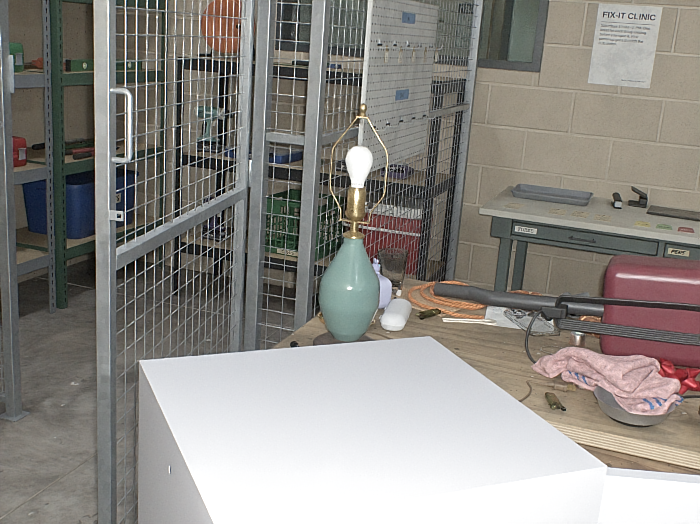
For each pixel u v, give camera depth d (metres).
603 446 1.536
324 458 0.828
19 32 4.261
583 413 1.605
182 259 5.019
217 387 0.970
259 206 2.506
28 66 4.211
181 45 4.705
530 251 4.286
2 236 2.873
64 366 3.523
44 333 3.864
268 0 2.352
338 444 0.858
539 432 0.918
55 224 4.092
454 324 2.052
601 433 1.532
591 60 3.977
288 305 4.509
